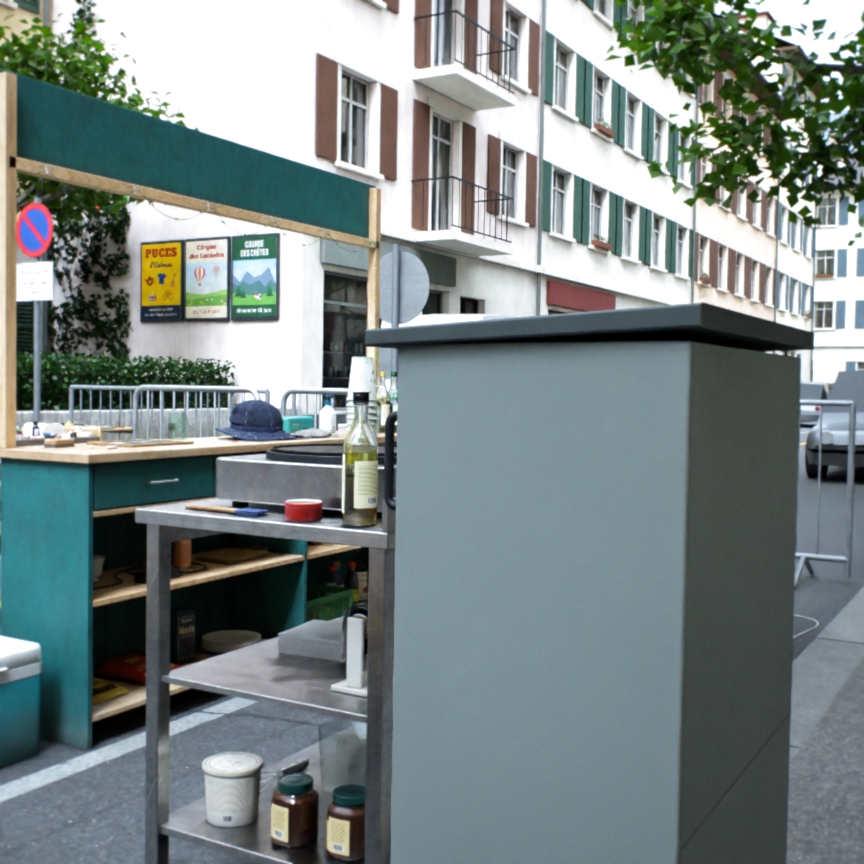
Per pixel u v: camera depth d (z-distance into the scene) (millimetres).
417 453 998
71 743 3339
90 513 3283
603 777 914
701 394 899
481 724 971
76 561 3307
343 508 1994
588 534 915
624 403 896
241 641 4158
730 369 980
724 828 1017
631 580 897
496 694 963
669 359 876
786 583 1232
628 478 896
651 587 889
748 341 1067
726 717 1010
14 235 3444
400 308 8727
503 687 959
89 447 3564
